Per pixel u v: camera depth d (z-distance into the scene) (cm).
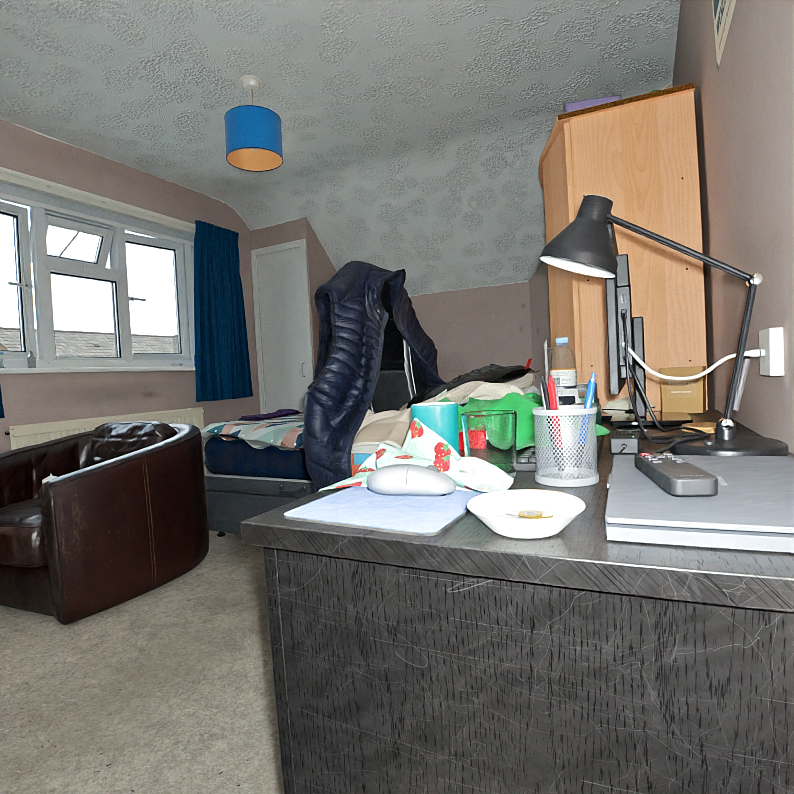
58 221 289.2
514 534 43.3
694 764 37.2
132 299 333.1
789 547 36.0
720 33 119.0
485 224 357.5
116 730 124.4
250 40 205.9
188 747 117.9
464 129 296.4
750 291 75.3
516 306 393.1
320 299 144.4
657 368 171.6
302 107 262.2
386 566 48.4
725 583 33.9
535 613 42.2
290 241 401.1
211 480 283.4
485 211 349.1
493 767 44.8
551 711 42.0
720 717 36.2
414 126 289.9
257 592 208.9
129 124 265.9
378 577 48.9
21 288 274.3
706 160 157.9
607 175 174.4
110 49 203.3
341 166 340.4
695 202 162.8
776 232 84.9
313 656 53.3
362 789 51.6
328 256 420.6
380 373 158.5
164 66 218.6
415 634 47.5
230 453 275.8
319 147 310.1
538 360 382.9
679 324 167.6
